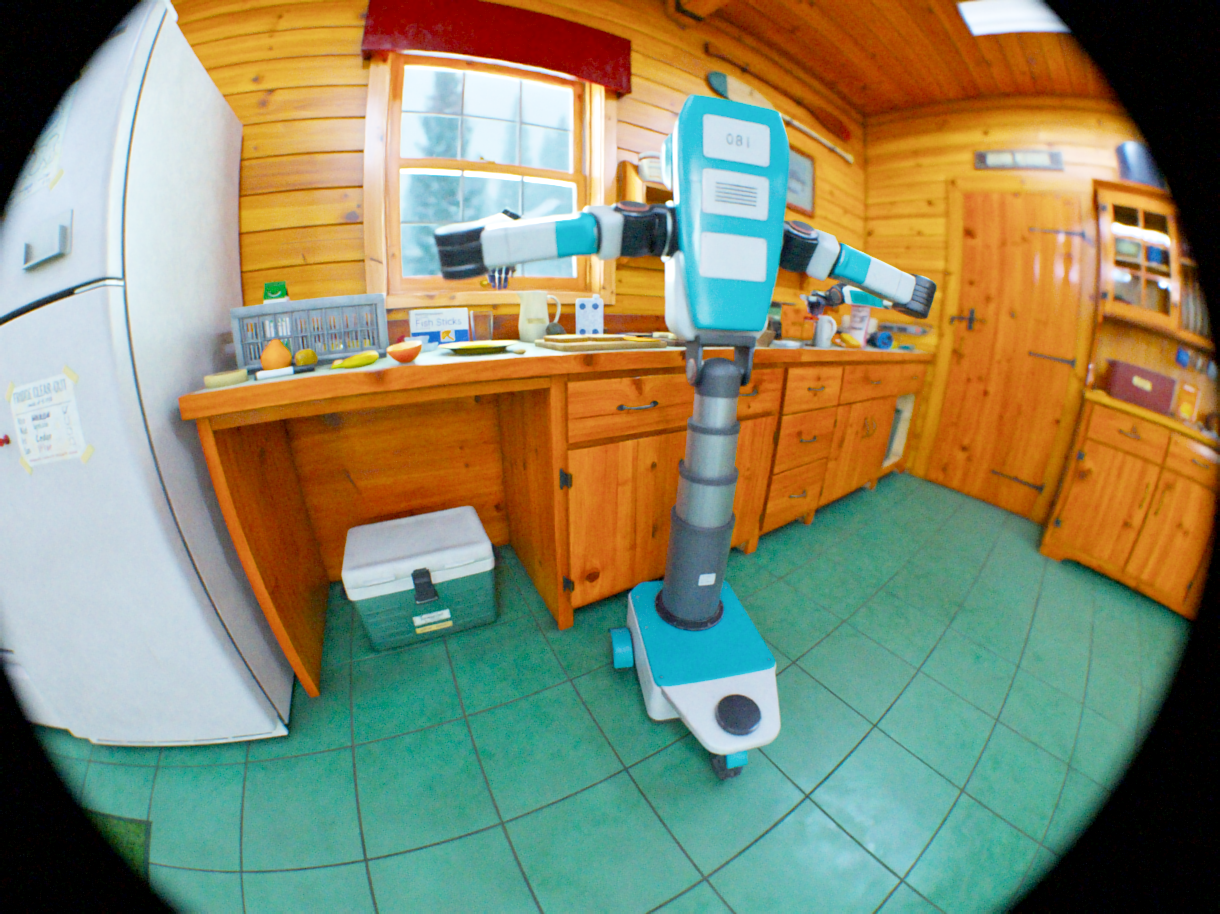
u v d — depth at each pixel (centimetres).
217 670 56.1
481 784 70.7
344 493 130.8
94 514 38.5
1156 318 66.6
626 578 125.5
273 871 38.3
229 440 70.0
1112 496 94.0
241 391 60.1
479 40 96.1
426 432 140.0
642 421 109.4
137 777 40.4
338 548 134.6
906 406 231.4
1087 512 106.8
